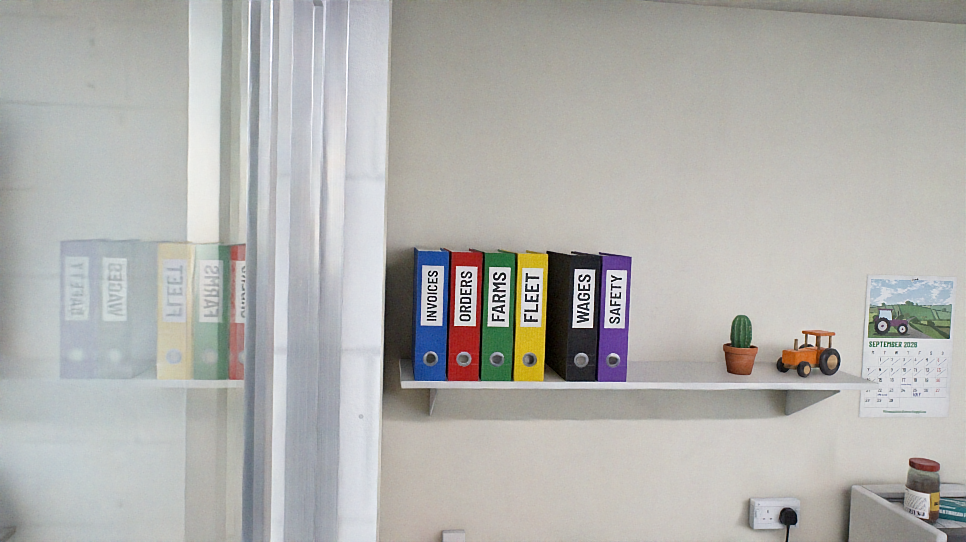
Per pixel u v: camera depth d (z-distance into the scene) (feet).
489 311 5.880
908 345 7.380
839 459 7.372
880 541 6.805
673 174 6.982
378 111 3.067
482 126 6.729
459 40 6.657
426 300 5.812
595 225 6.916
